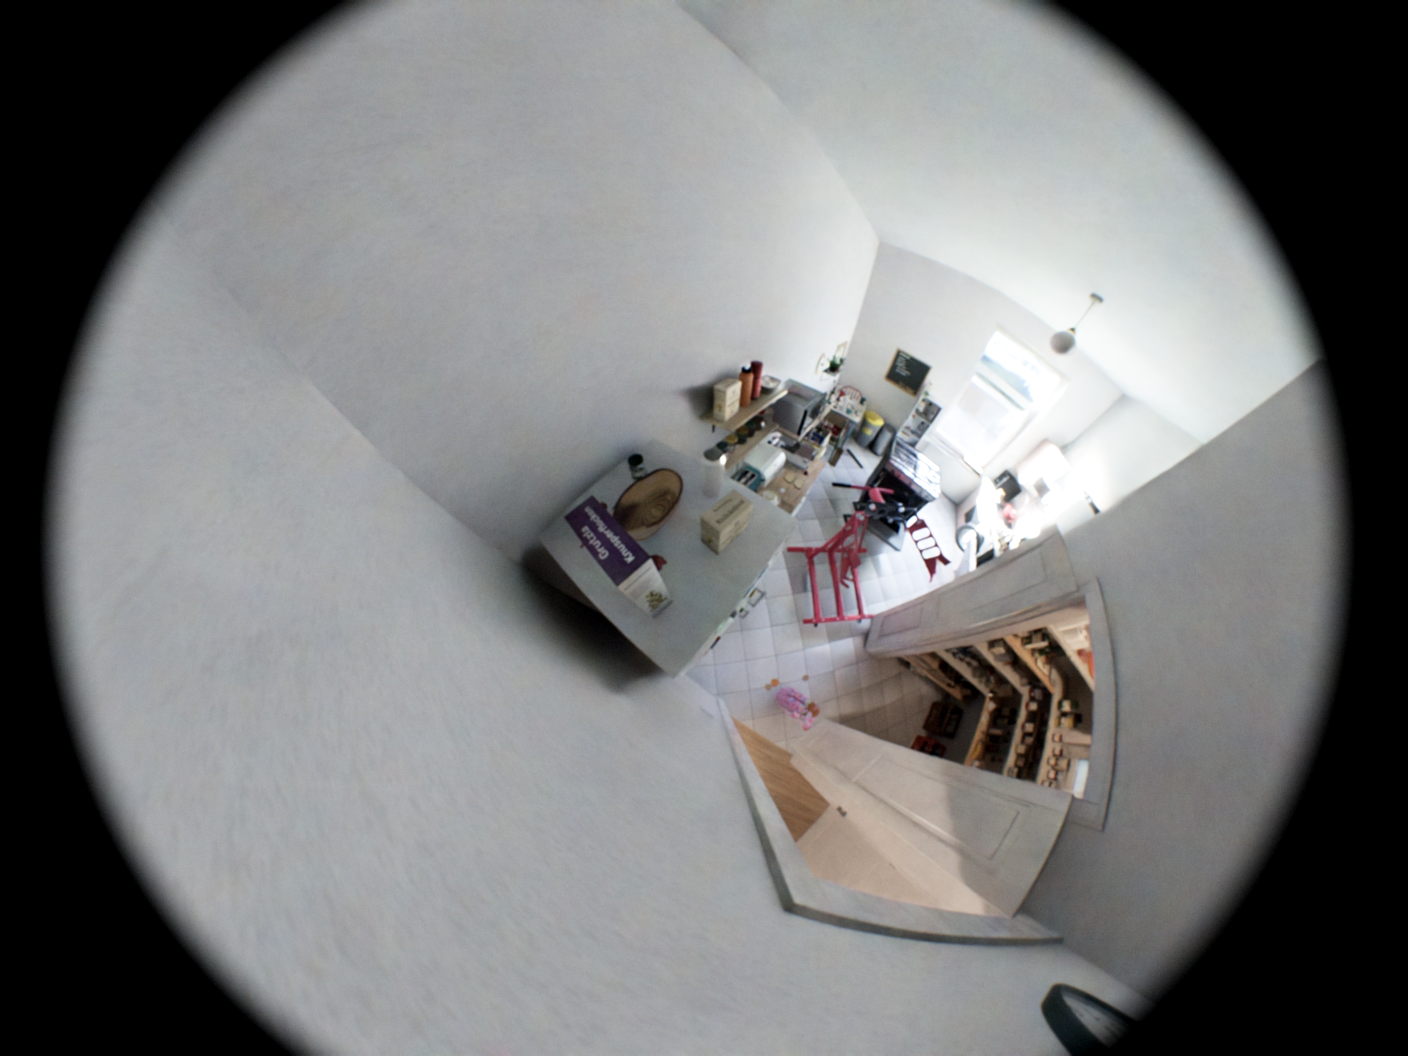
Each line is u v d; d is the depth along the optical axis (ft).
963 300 2.985
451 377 0.926
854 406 9.628
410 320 0.441
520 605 1.685
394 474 0.831
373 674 0.231
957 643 3.364
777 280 2.553
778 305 3.098
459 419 1.174
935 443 8.699
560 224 0.614
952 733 4.052
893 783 1.990
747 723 6.109
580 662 1.792
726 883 0.343
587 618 3.535
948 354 5.161
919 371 6.818
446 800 0.174
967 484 8.383
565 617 2.574
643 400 2.705
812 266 2.717
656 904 0.198
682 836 0.554
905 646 5.039
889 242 2.988
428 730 0.284
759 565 2.225
